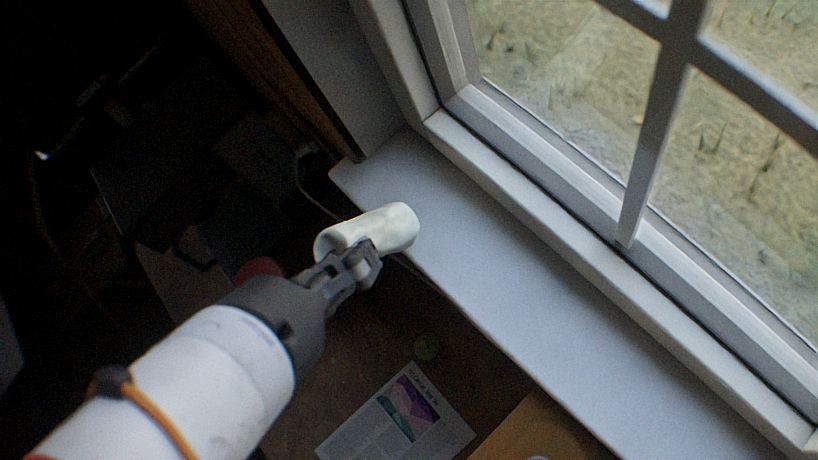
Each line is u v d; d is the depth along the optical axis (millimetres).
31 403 1565
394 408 771
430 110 513
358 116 495
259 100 1872
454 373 789
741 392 440
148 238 559
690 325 457
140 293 1719
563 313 510
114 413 155
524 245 529
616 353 499
